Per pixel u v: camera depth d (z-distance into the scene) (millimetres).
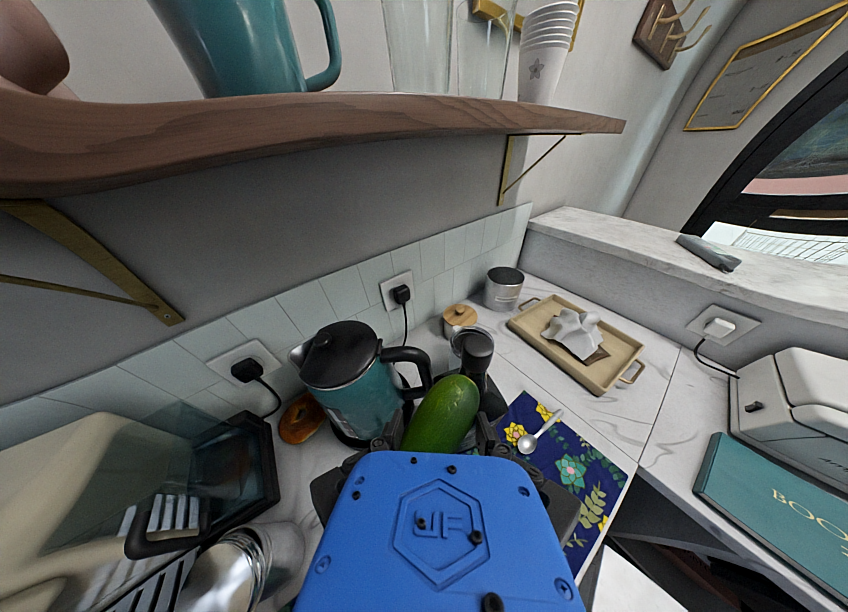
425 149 331
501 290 553
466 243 519
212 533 241
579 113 225
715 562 283
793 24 785
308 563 248
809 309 284
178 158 77
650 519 402
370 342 272
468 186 432
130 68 136
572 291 652
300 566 243
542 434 354
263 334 326
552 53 227
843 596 195
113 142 64
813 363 274
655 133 1041
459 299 649
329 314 386
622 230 552
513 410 392
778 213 972
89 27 124
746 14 833
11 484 152
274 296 306
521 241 693
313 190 270
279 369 382
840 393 241
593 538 243
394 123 122
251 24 94
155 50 138
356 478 96
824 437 234
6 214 138
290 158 235
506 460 104
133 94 142
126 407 247
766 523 222
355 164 283
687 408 352
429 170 357
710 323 385
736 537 225
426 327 585
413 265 450
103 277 184
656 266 433
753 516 226
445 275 539
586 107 522
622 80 556
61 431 184
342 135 110
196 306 255
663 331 486
